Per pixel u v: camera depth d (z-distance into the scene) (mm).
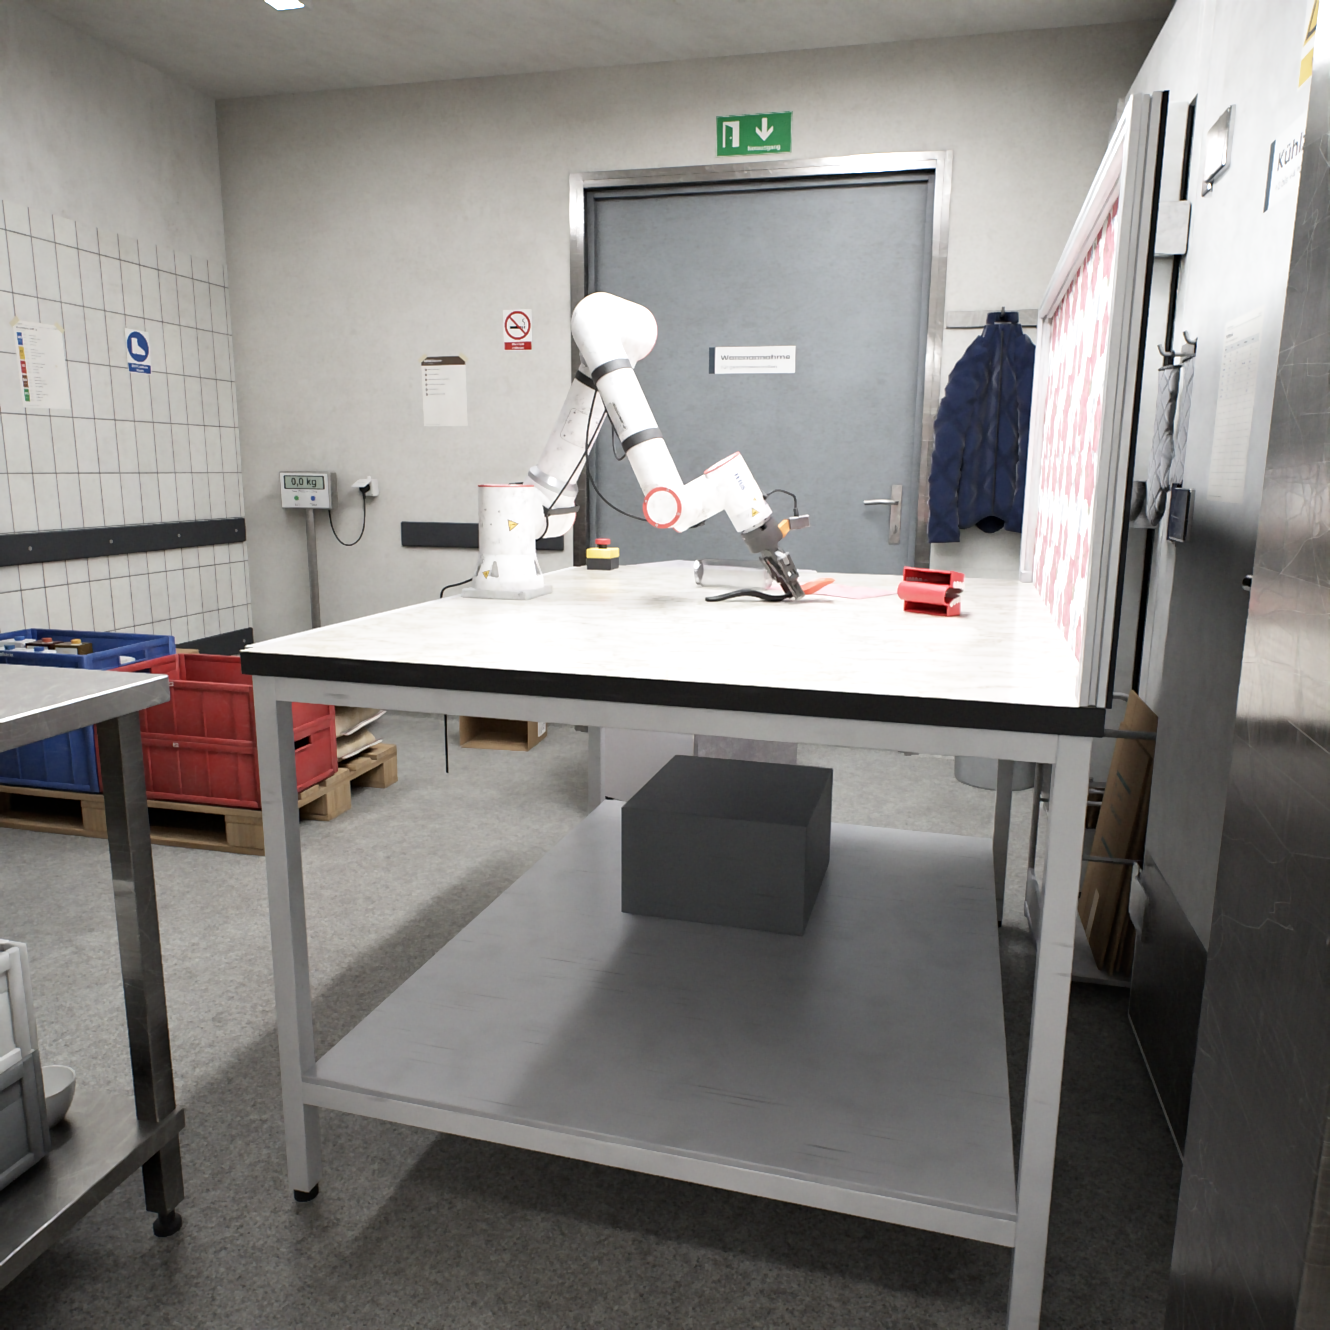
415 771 3988
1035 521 2478
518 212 4242
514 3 3511
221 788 3109
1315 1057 390
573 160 4150
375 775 3772
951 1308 1455
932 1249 1565
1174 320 2500
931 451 4024
